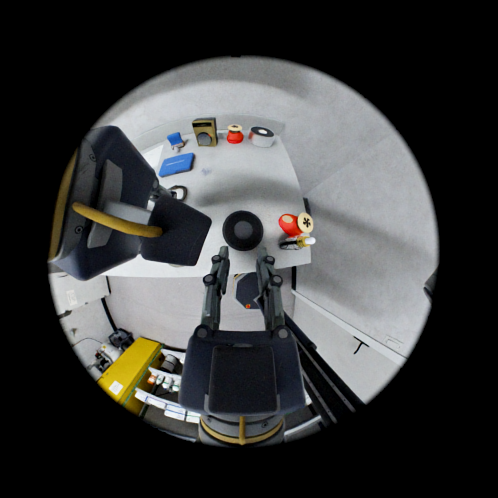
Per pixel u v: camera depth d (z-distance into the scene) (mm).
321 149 260
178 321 1028
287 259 236
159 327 978
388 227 161
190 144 196
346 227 435
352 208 361
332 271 582
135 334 879
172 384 404
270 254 230
